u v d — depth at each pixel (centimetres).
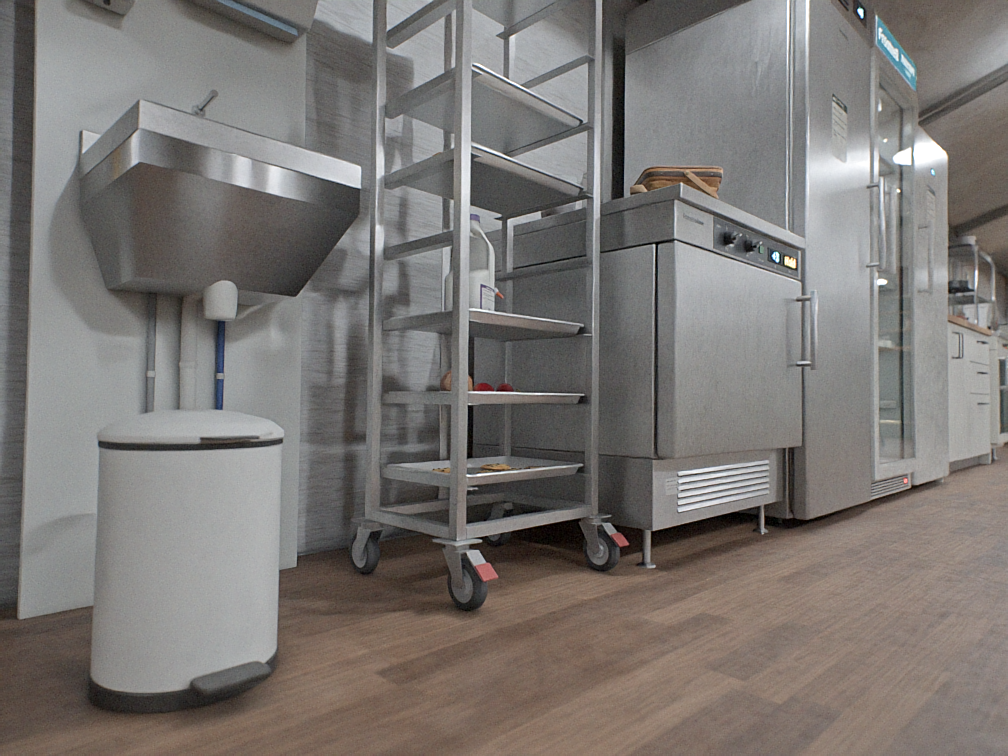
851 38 240.8
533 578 151.0
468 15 133.3
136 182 106.5
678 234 156.0
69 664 101.5
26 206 133.1
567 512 153.0
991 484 343.4
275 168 119.1
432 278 205.5
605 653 107.1
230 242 121.7
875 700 92.1
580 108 259.1
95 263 130.7
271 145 118.4
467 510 214.8
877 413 257.8
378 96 153.6
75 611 126.1
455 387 130.8
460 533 129.8
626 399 163.1
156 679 86.4
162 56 140.0
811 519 232.3
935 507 264.0
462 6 132.6
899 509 257.5
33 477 123.2
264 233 123.8
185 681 87.2
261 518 95.0
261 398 153.8
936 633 119.4
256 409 152.9
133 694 86.1
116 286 128.5
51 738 79.9
